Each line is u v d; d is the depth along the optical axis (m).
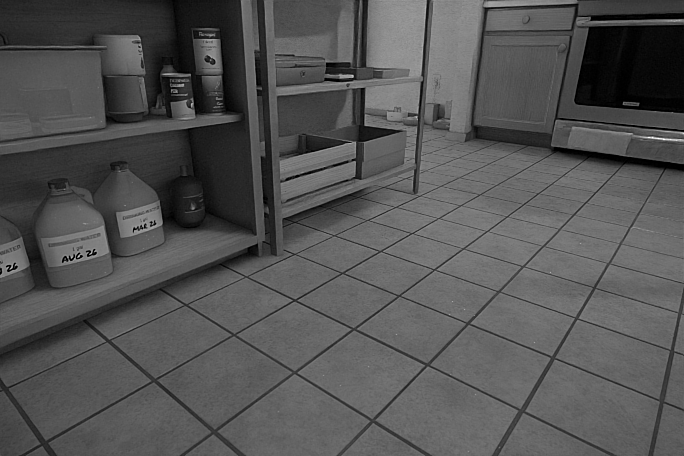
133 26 1.274
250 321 1.107
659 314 1.155
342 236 1.603
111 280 1.115
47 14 1.110
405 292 1.248
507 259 1.445
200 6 1.268
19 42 1.081
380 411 0.841
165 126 1.103
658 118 2.482
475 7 2.902
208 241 1.340
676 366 0.967
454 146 3.065
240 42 1.180
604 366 0.964
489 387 0.901
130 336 1.046
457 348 1.017
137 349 1.002
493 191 2.121
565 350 1.014
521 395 0.882
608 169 2.528
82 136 0.963
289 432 0.792
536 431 0.799
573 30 2.680
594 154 2.881
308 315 1.135
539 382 0.918
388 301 1.201
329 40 1.912
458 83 3.121
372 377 0.925
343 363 0.965
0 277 0.996
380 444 0.770
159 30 1.333
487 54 3.019
